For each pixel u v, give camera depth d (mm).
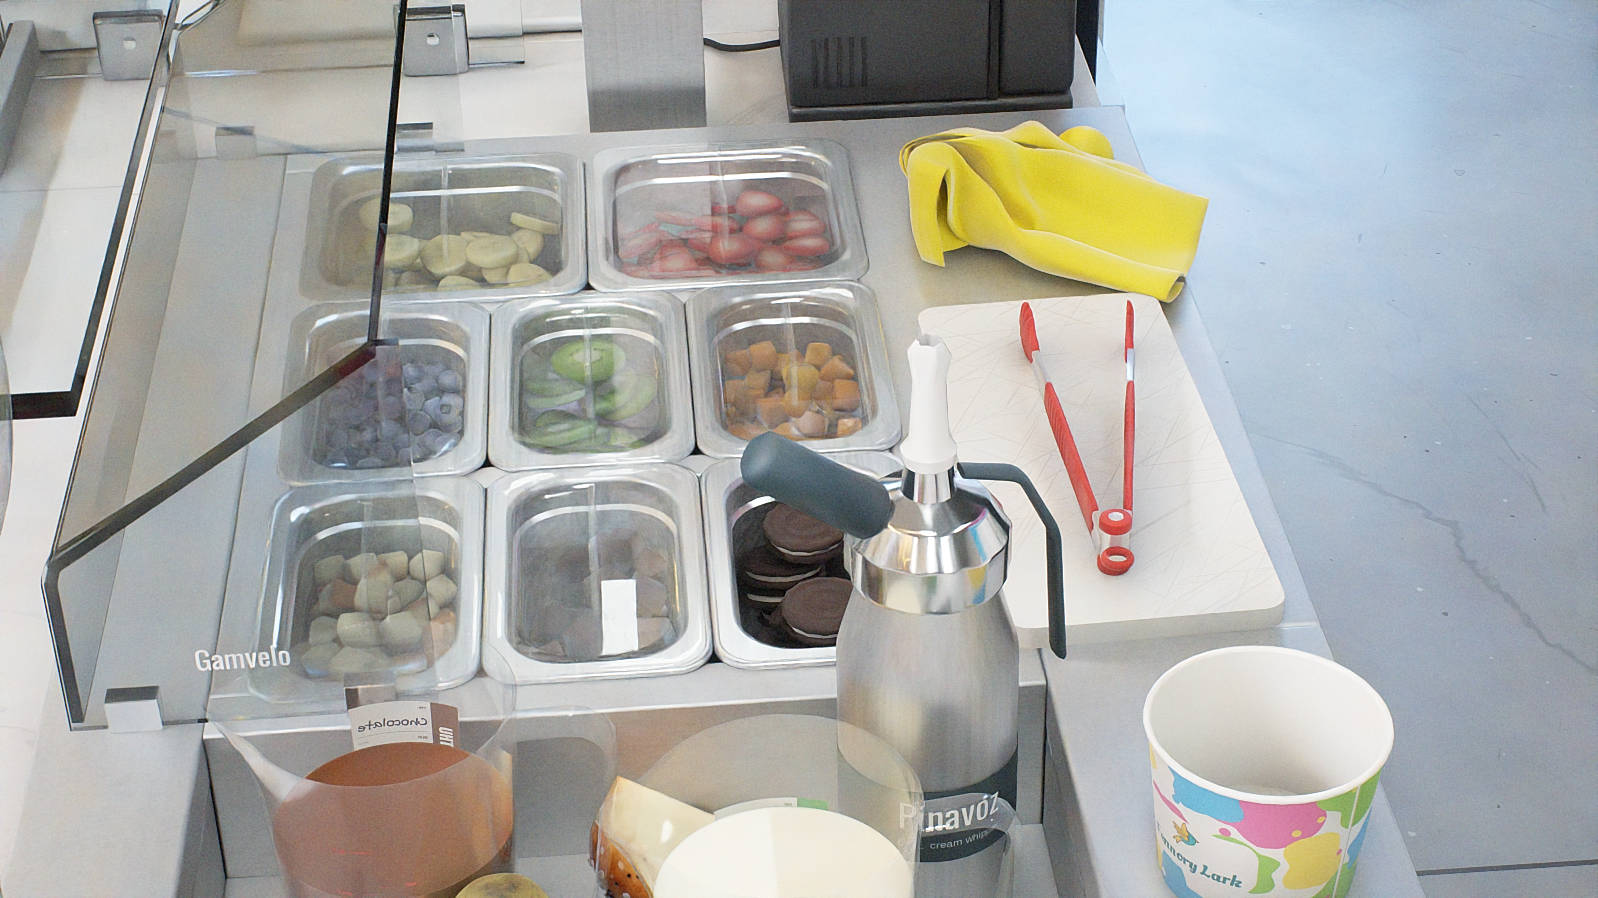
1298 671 1212
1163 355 1537
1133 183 1664
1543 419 3075
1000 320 1571
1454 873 2474
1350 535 2900
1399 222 3446
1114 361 1533
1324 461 3014
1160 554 1383
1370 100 3721
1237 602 1349
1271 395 3125
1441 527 2909
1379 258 3374
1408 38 3875
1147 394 1505
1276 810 1135
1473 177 3538
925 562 1176
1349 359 3185
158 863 1226
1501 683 2694
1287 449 3035
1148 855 1219
